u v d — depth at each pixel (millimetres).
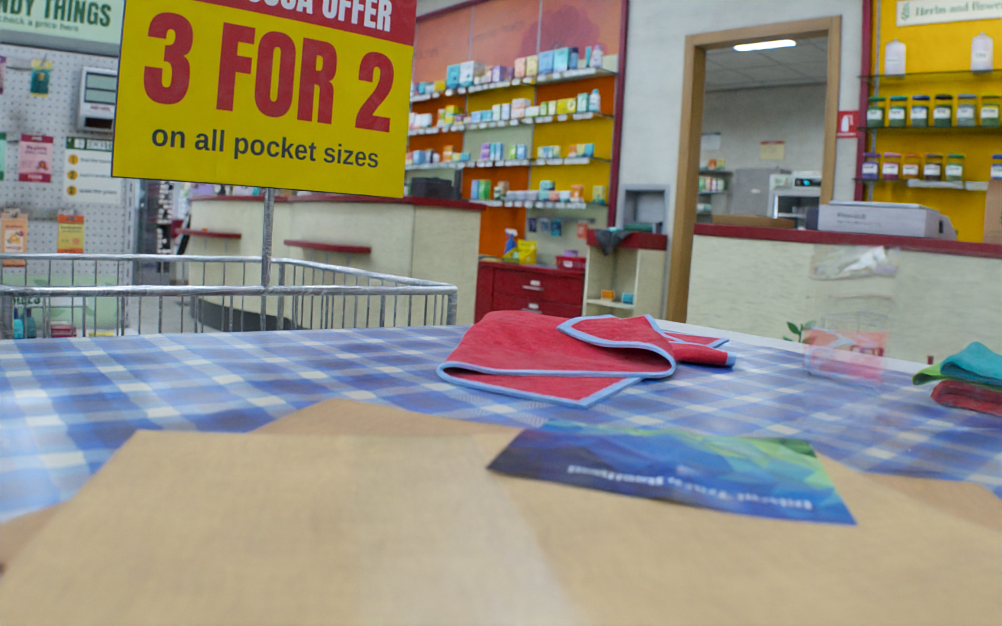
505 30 5845
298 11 698
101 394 344
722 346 684
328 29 722
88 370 394
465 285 4025
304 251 4523
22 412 297
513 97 5785
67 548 165
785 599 162
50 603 140
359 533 196
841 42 3731
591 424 362
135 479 218
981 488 266
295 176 721
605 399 425
